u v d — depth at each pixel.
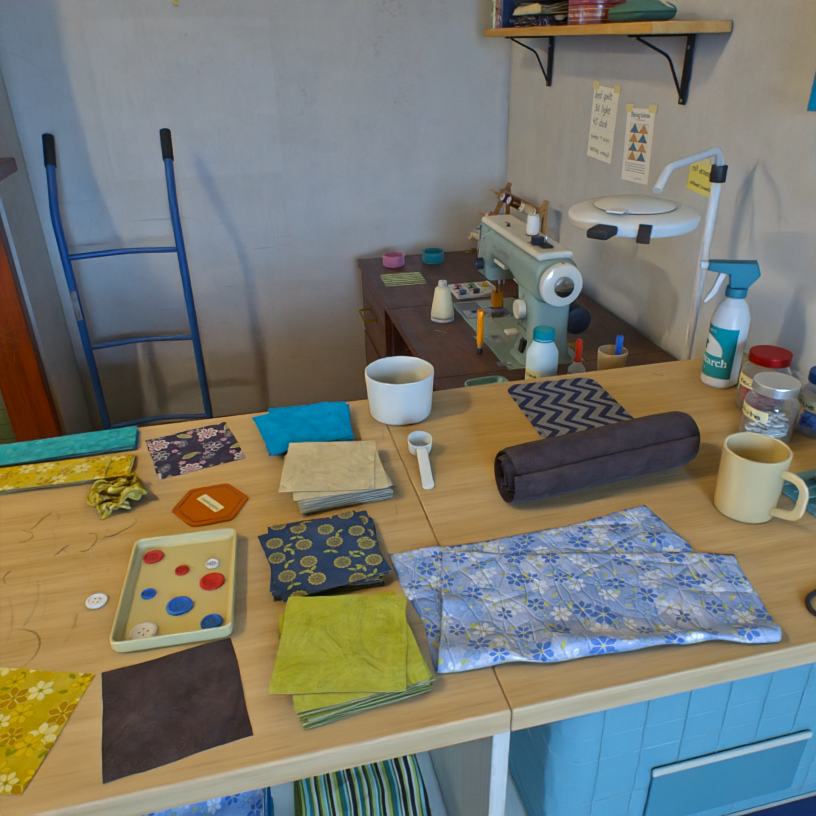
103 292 2.325
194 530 0.886
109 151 2.145
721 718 0.845
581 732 0.795
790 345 1.246
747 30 1.253
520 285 1.537
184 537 0.855
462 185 2.445
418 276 2.138
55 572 0.820
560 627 0.726
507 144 2.411
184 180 2.231
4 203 1.873
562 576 0.795
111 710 0.648
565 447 0.908
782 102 1.195
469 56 2.264
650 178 1.603
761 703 0.852
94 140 2.123
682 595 0.763
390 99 2.266
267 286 2.444
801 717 0.886
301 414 1.116
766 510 0.863
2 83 1.985
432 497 0.939
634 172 1.662
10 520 0.912
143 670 0.689
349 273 2.491
